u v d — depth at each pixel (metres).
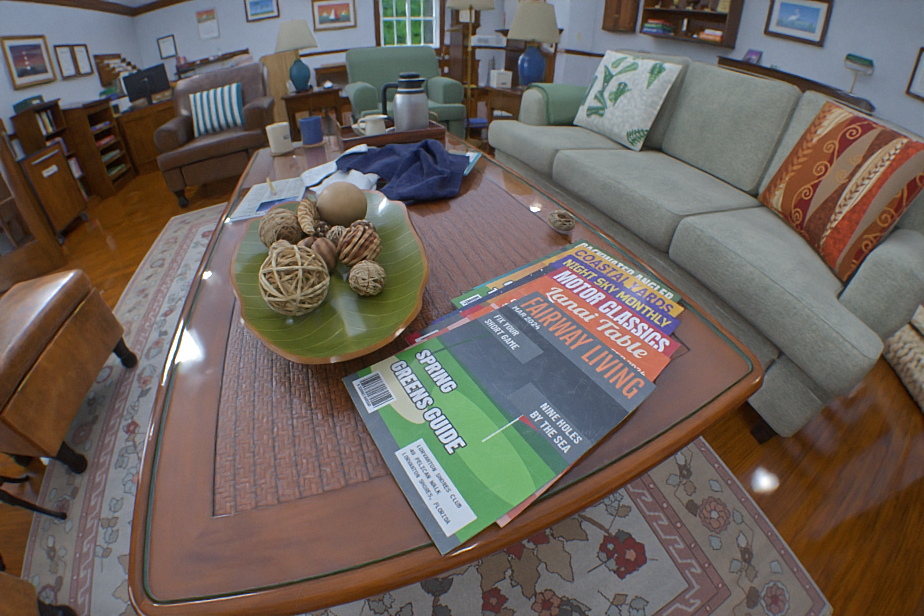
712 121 1.101
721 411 0.320
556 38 1.654
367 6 4.518
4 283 1.270
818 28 1.569
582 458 0.295
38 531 0.457
